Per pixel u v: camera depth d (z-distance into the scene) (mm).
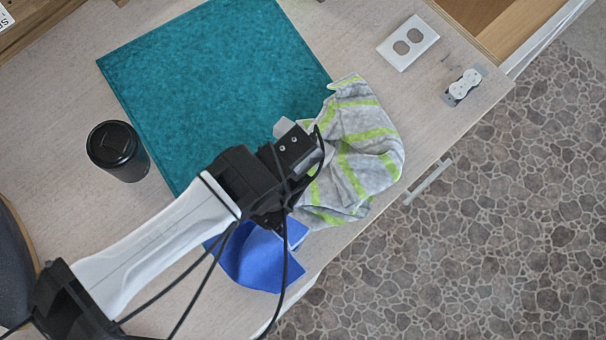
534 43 1230
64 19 1206
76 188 1118
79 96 1165
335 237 1102
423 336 1943
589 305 1976
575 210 2058
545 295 1982
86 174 1125
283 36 1200
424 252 2013
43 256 1085
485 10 1573
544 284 1991
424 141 1152
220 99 1163
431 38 1202
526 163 2098
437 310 1964
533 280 1994
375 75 1186
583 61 2202
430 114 1166
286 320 1949
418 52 1194
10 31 1111
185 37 1196
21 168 1126
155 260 650
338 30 1210
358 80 1163
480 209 2053
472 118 1166
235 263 1084
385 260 2004
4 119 1150
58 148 1137
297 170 775
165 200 1115
